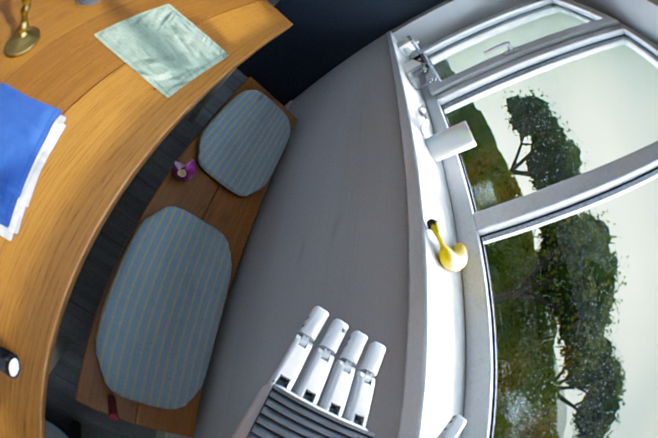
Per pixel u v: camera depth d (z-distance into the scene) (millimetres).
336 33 1294
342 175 643
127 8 280
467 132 515
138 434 511
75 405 370
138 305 429
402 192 461
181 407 430
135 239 476
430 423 221
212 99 1319
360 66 1130
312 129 1021
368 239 457
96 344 328
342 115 884
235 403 437
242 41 550
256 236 809
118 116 275
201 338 521
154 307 457
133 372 360
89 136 233
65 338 443
